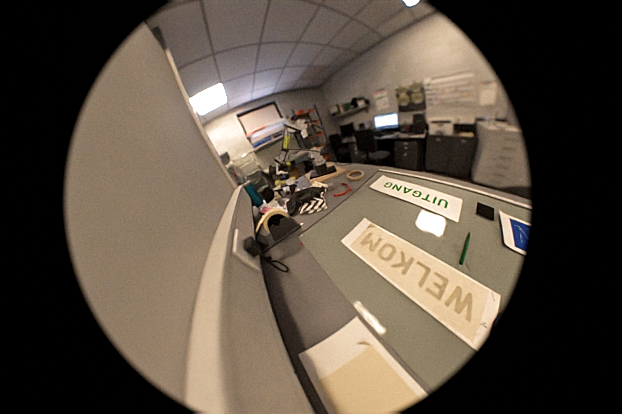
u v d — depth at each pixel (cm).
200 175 29.9
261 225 58.7
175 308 5.4
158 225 9.3
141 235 6.2
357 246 27.9
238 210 35.0
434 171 120.2
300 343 13.1
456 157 74.0
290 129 59.9
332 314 16.6
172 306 5.3
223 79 96.3
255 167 266.1
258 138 255.9
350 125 249.3
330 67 159.2
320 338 13.1
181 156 21.9
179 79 26.5
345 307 16.8
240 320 8.1
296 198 53.8
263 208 74.1
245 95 169.3
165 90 16.8
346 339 11.3
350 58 128.3
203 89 91.3
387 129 178.3
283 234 43.4
